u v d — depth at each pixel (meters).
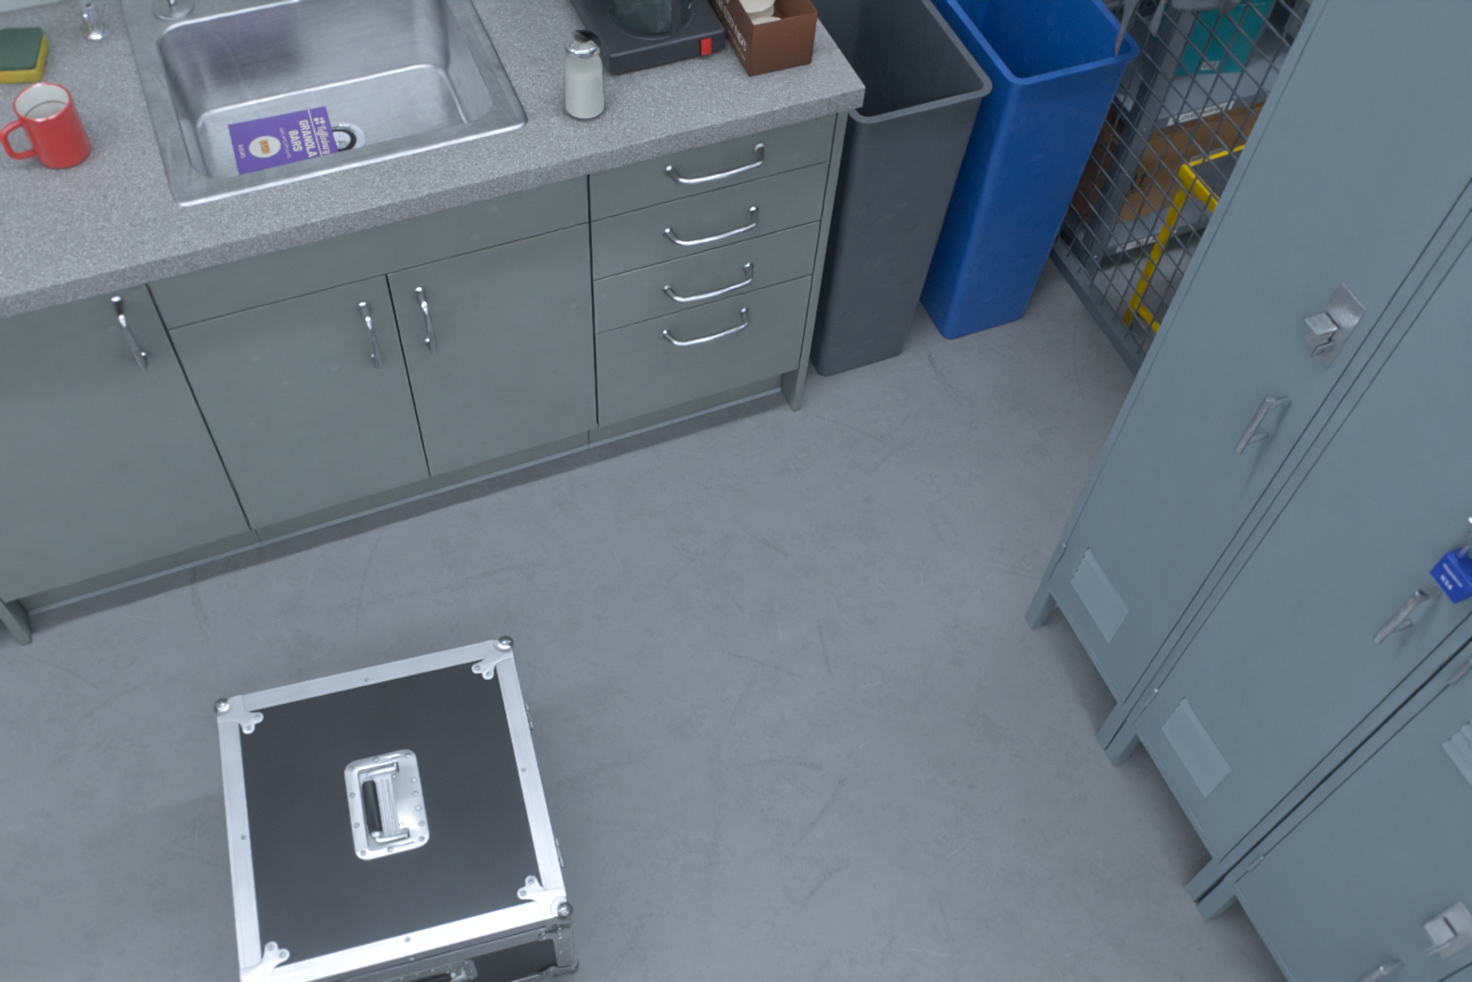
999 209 2.816
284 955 2.024
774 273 2.616
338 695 2.261
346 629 2.679
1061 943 2.409
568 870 2.438
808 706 2.636
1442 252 1.514
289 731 2.223
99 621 2.662
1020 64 2.943
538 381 2.597
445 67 2.467
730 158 2.326
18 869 2.392
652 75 2.249
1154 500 2.193
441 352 2.428
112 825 2.443
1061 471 2.972
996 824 2.524
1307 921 2.136
